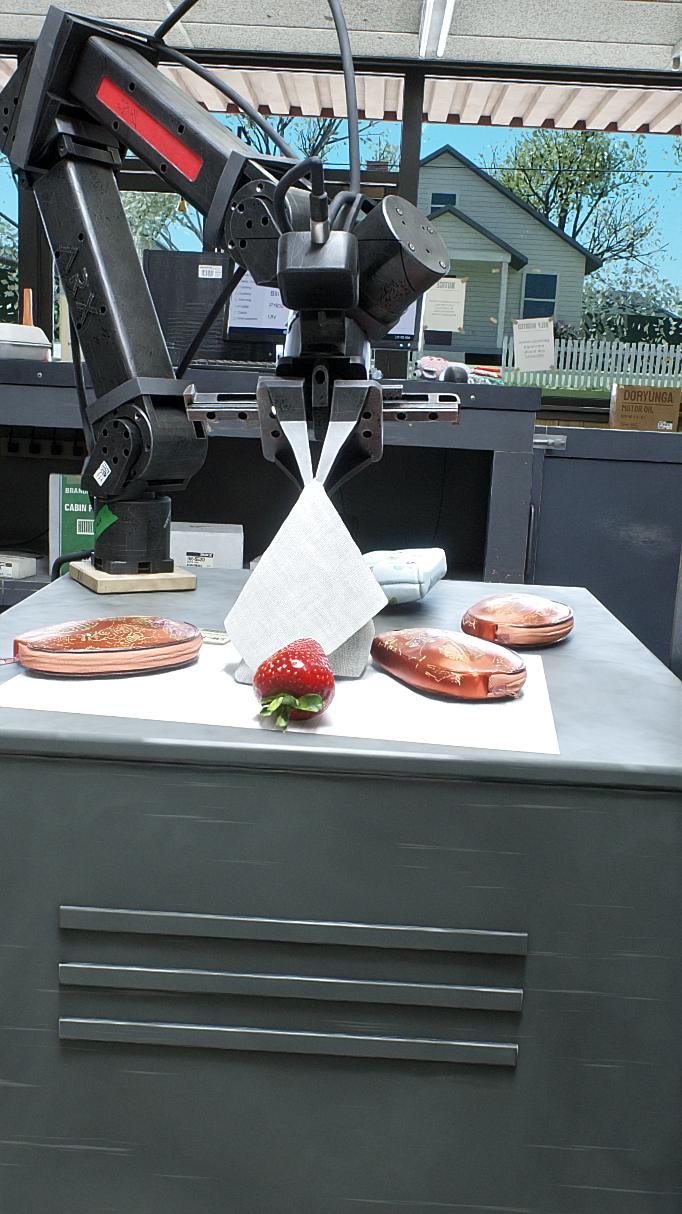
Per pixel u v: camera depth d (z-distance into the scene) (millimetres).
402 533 3242
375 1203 595
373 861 557
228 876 561
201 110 846
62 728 555
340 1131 587
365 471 3210
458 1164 589
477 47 5676
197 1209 598
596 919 561
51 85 863
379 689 654
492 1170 589
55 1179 596
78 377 957
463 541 3242
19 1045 582
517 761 544
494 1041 575
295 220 765
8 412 2513
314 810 553
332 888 561
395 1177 591
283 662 567
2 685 622
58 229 899
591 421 6267
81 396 950
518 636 765
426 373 2895
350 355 725
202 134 805
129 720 573
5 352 2693
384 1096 582
